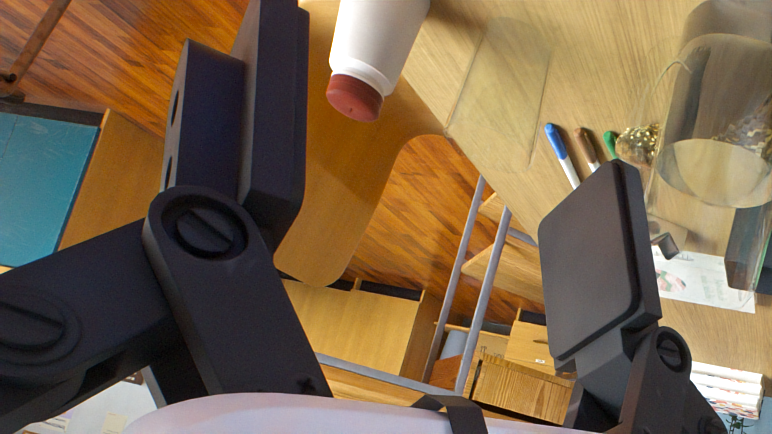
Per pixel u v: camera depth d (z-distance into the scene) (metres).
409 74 0.647
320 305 4.929
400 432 0.086
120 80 2.547
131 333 0.080
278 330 0.086
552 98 0.630
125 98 2.700
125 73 2.479
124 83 2.565
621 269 0.140
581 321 0.148
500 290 4.249
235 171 0.095
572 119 0.657
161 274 0.082
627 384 0.136
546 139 0.708
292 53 0.098
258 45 0.095
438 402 0.100
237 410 0.074
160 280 0.083
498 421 0.102
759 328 1.190
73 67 2.532
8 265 2.770
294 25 0.100
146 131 2.999
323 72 1.174
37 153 2.840
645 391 0.132
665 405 0.134
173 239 0.083
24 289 0.074
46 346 0.073
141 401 5.690
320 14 1.085
